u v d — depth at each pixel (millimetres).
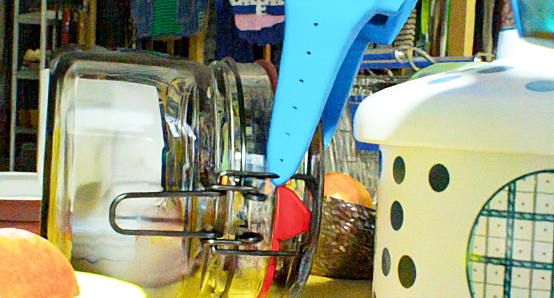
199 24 5261
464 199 237
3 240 240
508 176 230
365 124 260
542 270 228
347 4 313
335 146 2987
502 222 231
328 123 397
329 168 4654
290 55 323
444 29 4894
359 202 474
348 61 380
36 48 7257
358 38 373
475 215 235
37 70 6869
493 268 233
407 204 253
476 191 235
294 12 318
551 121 219
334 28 316
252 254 344
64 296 236
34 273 231
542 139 219
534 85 231
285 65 326
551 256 227
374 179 4719
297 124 332
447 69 575
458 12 3598
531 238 228
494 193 232
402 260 255
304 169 352
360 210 454
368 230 456
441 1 4862
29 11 6950
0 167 11268
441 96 238
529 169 228
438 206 243
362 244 458
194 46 5450
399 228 256
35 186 728
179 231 332
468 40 3576
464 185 237
